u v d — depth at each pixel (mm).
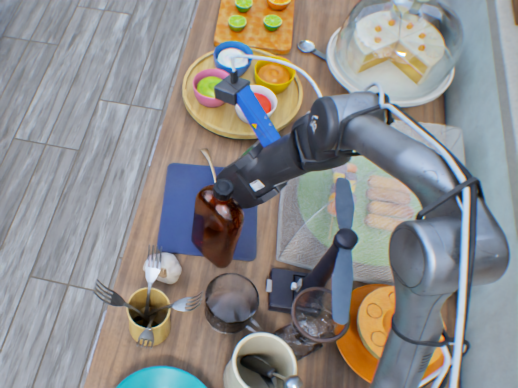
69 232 1838
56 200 1908
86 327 1660
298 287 825
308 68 1143
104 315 953
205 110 1047
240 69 1055
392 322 487
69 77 2226
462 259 381
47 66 2263
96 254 1792
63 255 1792
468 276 383
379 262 879
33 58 2289
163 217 950
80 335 1647
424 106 1081
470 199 397
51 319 1675
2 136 2066
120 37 2349
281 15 1209
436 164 425
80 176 1961
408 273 419
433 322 447
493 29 931
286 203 911
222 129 1012
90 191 1925
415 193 452
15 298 1714
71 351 1621
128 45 2322
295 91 1069
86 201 1903
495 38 916
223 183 727
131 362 820
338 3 1252
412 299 432
